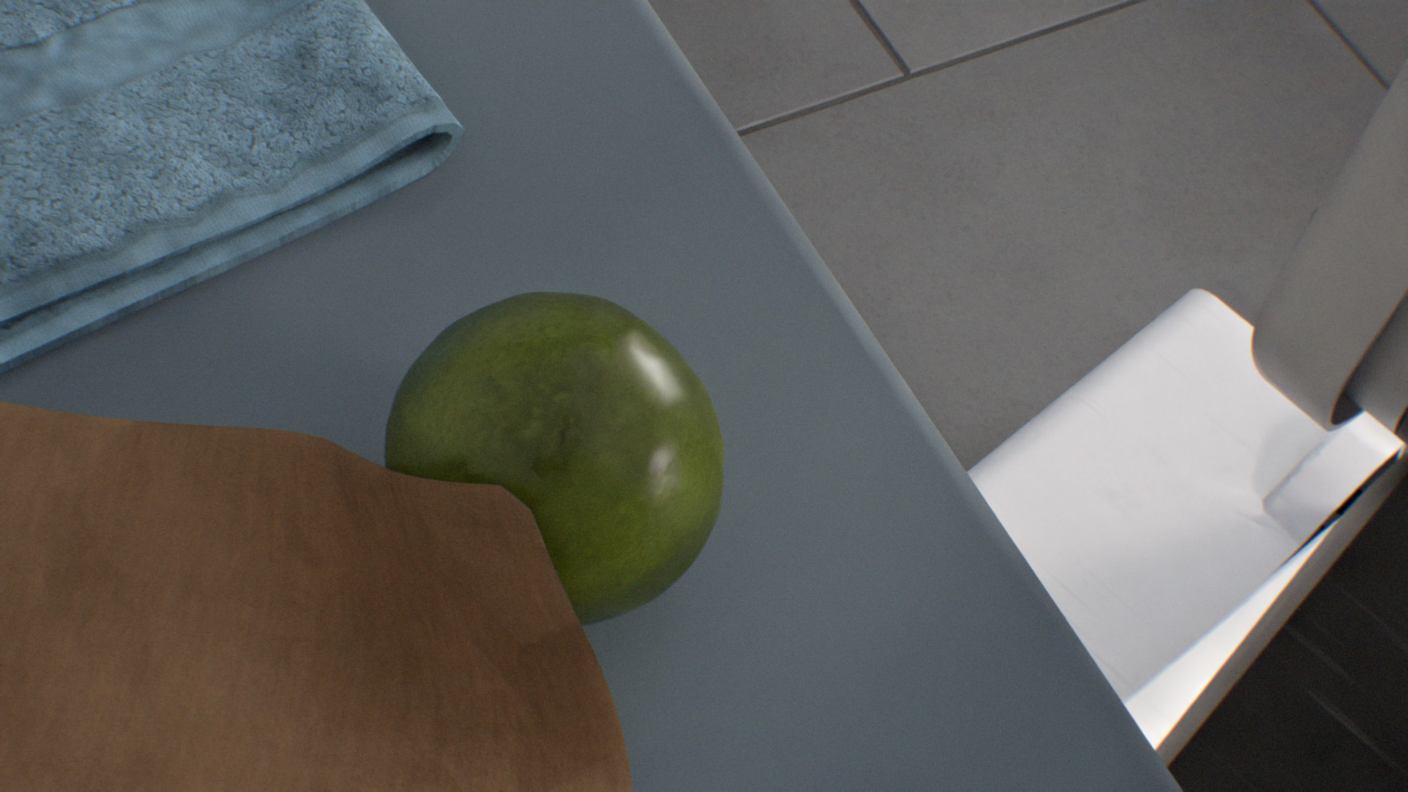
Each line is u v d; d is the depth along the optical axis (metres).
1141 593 1.086
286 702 0.432
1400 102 0.522
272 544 0.446
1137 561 1.097
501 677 0.417
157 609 0.440
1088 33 1.851
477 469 0.396
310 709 0.431
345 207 0.504
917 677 0.455
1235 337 1.190
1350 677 0.656
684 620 0.455
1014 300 1.671
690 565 0.422
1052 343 1.651
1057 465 1.125
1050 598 0.473
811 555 0.469
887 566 0.469
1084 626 1.071
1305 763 0.683
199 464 0.454
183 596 0.442
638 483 0.398
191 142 0.495
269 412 0.472
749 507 0.474
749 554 0.467
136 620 0.438
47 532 0.447
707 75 1.767
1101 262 1.704
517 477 0.394
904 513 0.478
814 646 0.456
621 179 0.523
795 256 0.516
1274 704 0.683
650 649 0.450
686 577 0.462
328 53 0.510
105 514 0.451
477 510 0.390
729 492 0.475
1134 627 1.074
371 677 0.434
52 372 0.471
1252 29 1.879
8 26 0.509
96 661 0.432
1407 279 0.547
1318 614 0.655
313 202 0.503
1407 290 0.549
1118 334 1.664
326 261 0.498
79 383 0.471
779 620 0.458
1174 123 1.802
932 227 1.703
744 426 0.486
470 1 0.551
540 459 0.394
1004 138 1.768
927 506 0.480
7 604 0.437
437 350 0.414
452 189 0.515
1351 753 0.668
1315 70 1.860
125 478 0.455
